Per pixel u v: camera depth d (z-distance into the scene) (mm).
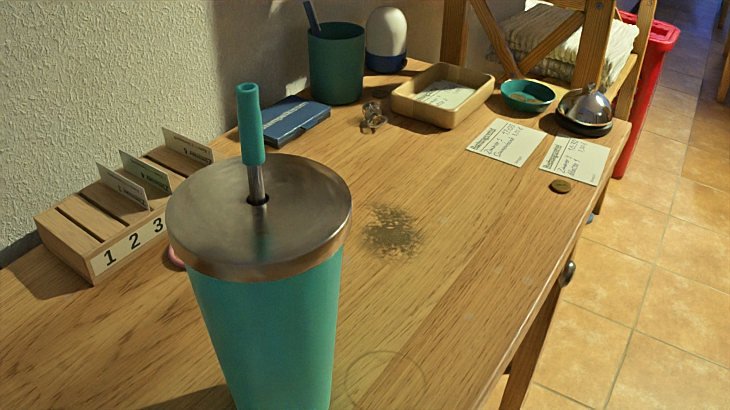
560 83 1333
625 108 1645
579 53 901
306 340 315
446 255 545
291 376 330
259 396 341
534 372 1073
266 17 751
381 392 417
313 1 823
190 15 639
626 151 1986
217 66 707
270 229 280
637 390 1293
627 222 1849
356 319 477
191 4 634
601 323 1478
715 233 1805
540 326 987
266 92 808
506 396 1131
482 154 697
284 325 298
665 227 1831
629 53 1500
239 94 260
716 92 2819
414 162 680
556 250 553
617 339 1430
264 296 280
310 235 278
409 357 444
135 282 504
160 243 550
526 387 1084
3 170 501
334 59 755
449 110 730
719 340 1414
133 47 587
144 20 586
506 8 1532
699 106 2652
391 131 741
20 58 478
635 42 1531
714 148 2299
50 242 520
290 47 817
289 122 725
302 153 693
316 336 321
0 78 467
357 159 683
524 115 790
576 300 1551
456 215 597
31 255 528
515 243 561
